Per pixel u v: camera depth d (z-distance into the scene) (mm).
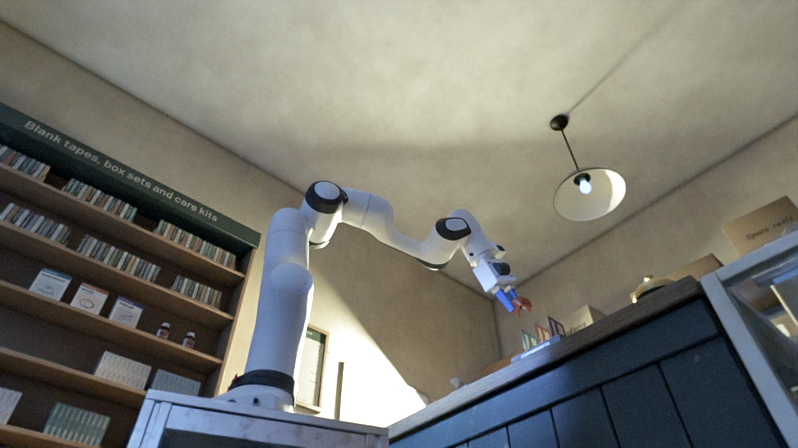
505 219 3395
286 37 2478
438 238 1464
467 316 3703
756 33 2445
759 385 636
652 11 2372
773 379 627
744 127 2844
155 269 2114
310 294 1085
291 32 2459
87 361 1840
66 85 2461
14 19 2414
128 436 1724
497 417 953
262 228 2817
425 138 2917
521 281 3885
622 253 3287
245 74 2625
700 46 2496
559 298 3536
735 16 2386
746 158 2903
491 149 2971
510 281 1442
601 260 3397
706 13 2377
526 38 2475
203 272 2329
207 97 2725
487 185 3176
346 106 2764
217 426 744
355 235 3346
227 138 2922
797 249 682
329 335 2711
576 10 2372
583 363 859
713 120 2811
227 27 2441
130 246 2200
